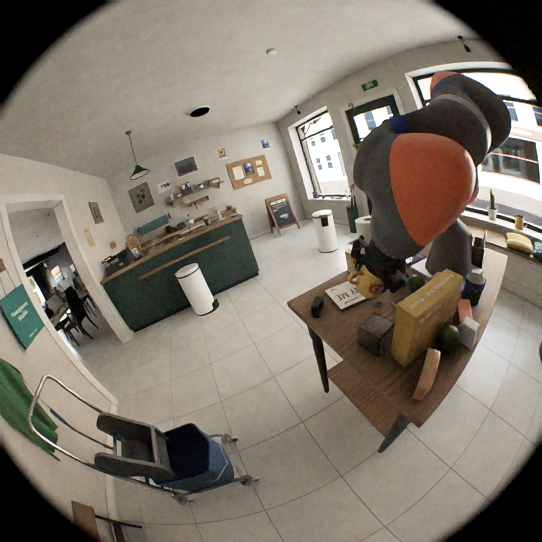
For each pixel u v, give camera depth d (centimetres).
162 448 58.9
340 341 59.4
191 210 412.2
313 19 61.5
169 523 36.9
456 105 12.3
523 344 54.6
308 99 282.3
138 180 342.0
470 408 56.4
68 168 154.1
